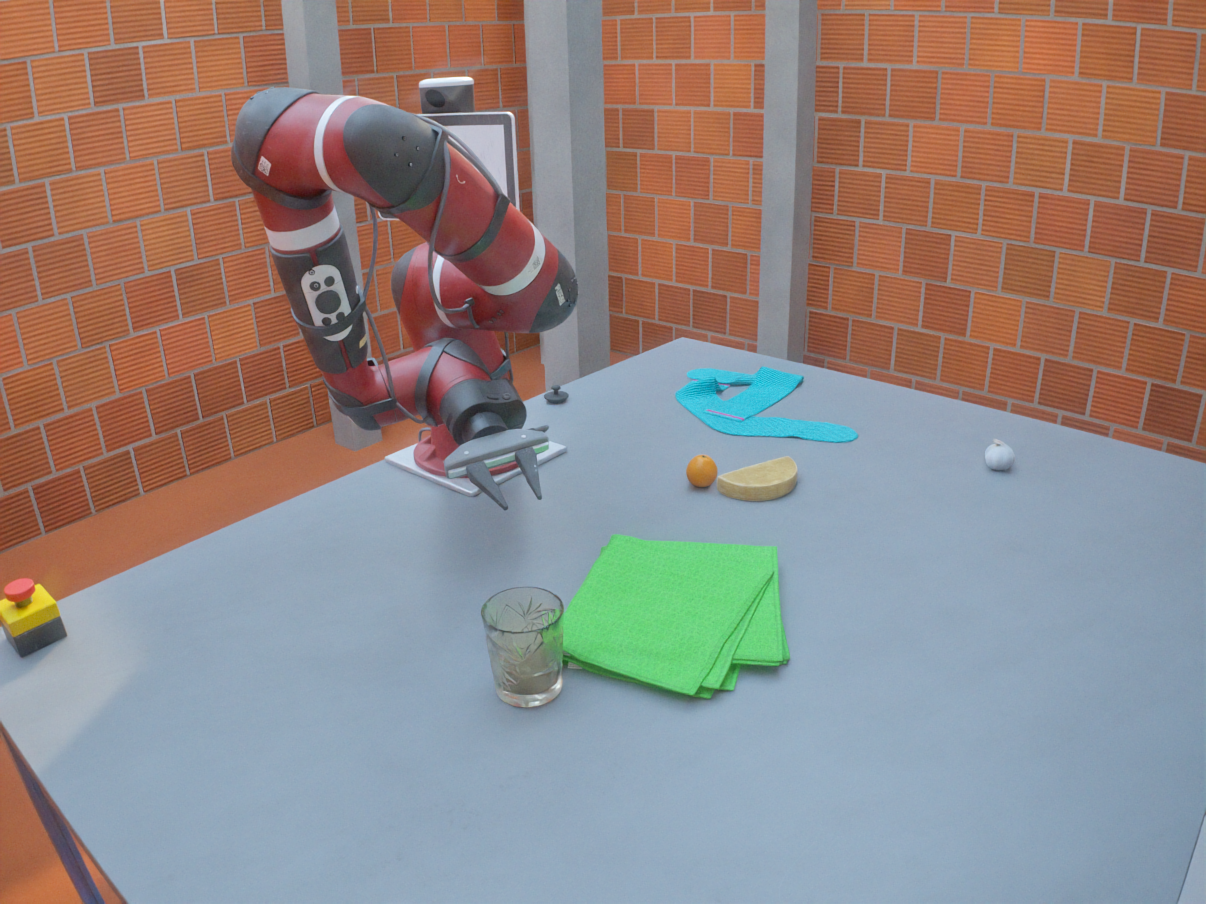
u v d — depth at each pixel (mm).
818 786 854
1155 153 2770
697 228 4126
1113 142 2855
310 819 826
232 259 3383
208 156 3177
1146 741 873
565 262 1239
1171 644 1019
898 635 1070
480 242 1049
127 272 3068
